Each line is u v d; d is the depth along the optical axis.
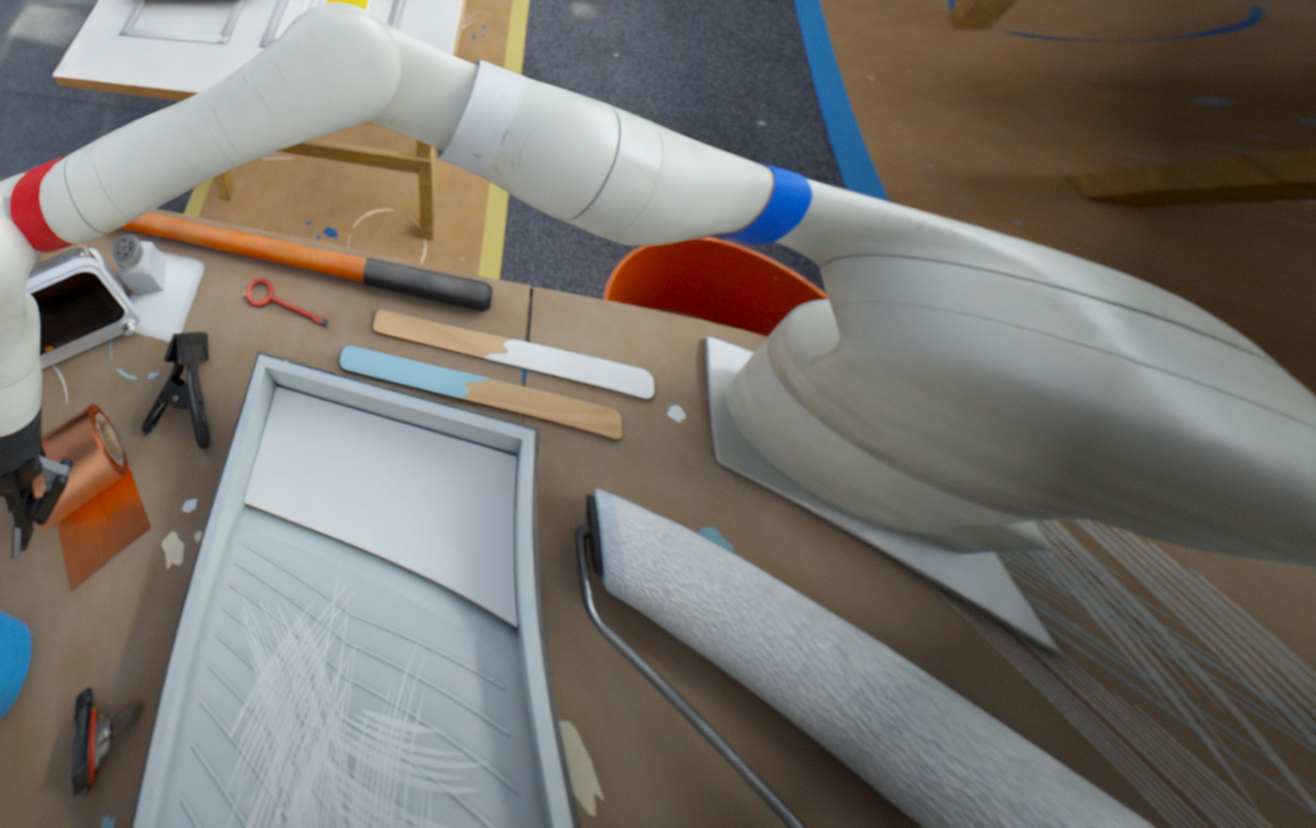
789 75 1.757
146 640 0.704
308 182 1.917
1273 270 1.444
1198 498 0.441
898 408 0.495
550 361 0.762
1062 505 0.504
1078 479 0.471
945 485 0.543
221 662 0.644
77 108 2.354
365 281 0.860
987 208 1.508
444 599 0.650
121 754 0.673
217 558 0.687
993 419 0.455
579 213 0.475
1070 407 0.431
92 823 0.663
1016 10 1.765
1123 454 0.435
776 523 0.658
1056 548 0.655
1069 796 0.565
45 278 0.824
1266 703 0.630
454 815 0.581
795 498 0.658
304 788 0.597
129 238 0.904
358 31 0.459
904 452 0.534
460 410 0.701
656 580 0.600
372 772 0.595
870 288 0.475
